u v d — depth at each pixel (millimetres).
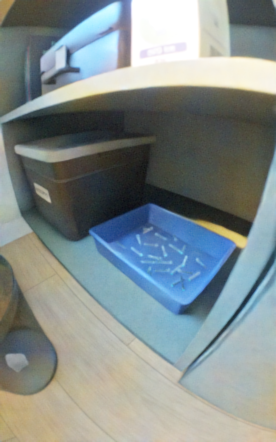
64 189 420
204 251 487
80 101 209
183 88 106
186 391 275
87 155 422
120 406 252
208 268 434
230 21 324
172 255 478
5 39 325
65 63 203
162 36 96
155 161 846
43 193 508
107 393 276
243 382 121
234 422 187
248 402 124
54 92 192
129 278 408
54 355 318
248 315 99
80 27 161
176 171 788
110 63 160
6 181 608
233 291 124
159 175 863
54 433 176
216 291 376
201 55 91
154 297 359
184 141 701
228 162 611
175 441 175
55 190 432
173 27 87
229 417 202
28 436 150
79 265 446
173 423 214
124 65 157
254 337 99
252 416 127
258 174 547
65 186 417
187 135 681
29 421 186
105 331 408
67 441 165
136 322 320
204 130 623
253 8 198
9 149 542
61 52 197
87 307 466
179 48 94
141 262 449
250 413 128
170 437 185
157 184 894
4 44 336
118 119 840
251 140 518
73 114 666
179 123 681
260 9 186
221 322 144
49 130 624
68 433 184
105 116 780
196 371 172
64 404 242
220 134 587
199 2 64
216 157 636
